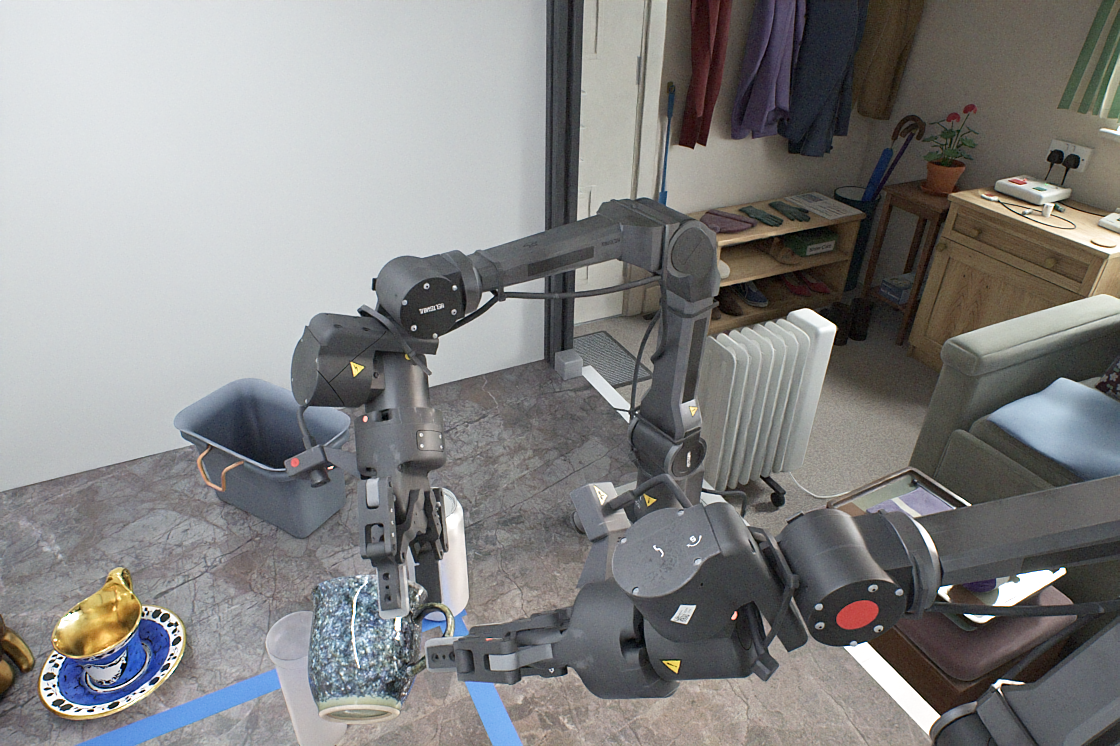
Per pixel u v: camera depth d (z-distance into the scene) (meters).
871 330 3.284
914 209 2.952
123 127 0.883
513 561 0.938
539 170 1.161
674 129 2.987
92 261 0.939
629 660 0.434
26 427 1.002
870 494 1.763
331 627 0.561
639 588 0.391
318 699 0.550
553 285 1.237
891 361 3.063
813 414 2.219
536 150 1.141
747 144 3.186
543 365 1.335
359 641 0.552
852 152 3.480
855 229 3.286
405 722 0.752
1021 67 2.776
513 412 1.211
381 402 0.617
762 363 2.039
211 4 0.863
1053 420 1.859
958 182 3.113
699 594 0.386
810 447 2.566
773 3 2.720
